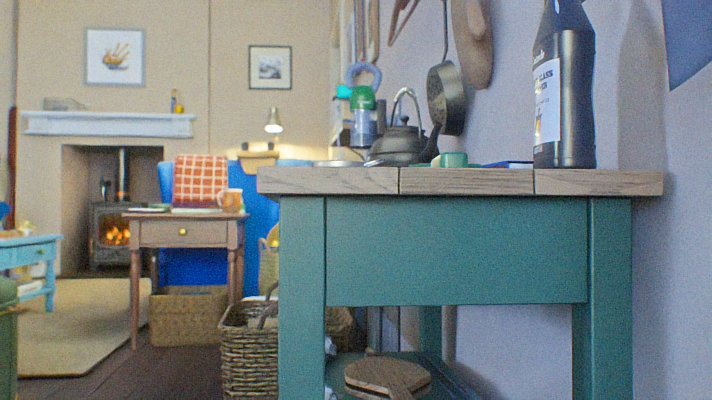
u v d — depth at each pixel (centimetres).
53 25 519.1
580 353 61.4
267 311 137.2
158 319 254.3
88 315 322.4
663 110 60.5
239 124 543.7
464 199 58.6
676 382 58.3
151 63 527.5
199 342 256.0
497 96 109.1
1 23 530.5
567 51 59.2
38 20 517.8
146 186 596.6
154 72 527.6
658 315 61.2
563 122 59.3
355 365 112.2
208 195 294.1
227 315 155.1
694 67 47.6
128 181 552.6
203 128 531.3
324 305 56.4
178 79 529.8
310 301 56.1
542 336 89.2
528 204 59.3
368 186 54.9
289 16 550.8
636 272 65.1
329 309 181.2
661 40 60.9
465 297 58.4
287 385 55.7
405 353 134.1
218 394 189.3
